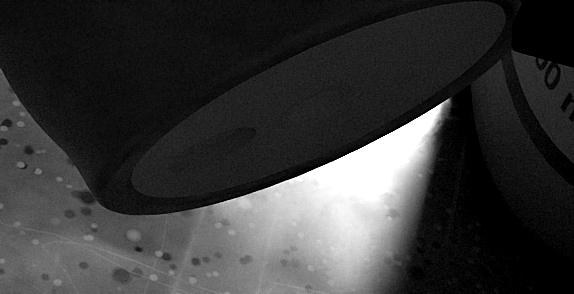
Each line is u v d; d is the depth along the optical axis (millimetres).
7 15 157
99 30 148
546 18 150
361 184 295
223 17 143
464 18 160
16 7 155
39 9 152
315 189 291
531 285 288
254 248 276
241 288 269
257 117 162
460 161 307
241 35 143
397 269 282
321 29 142
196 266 270
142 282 264
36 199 271
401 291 278
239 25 143
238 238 277
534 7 150
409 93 179
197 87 144
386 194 295
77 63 151
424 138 309
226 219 279
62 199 272
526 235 297
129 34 147
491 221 297
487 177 305
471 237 292
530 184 288
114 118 150
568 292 289
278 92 156
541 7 150
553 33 151
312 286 273
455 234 292
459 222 294
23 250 262
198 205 184
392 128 189
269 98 157
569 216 283
